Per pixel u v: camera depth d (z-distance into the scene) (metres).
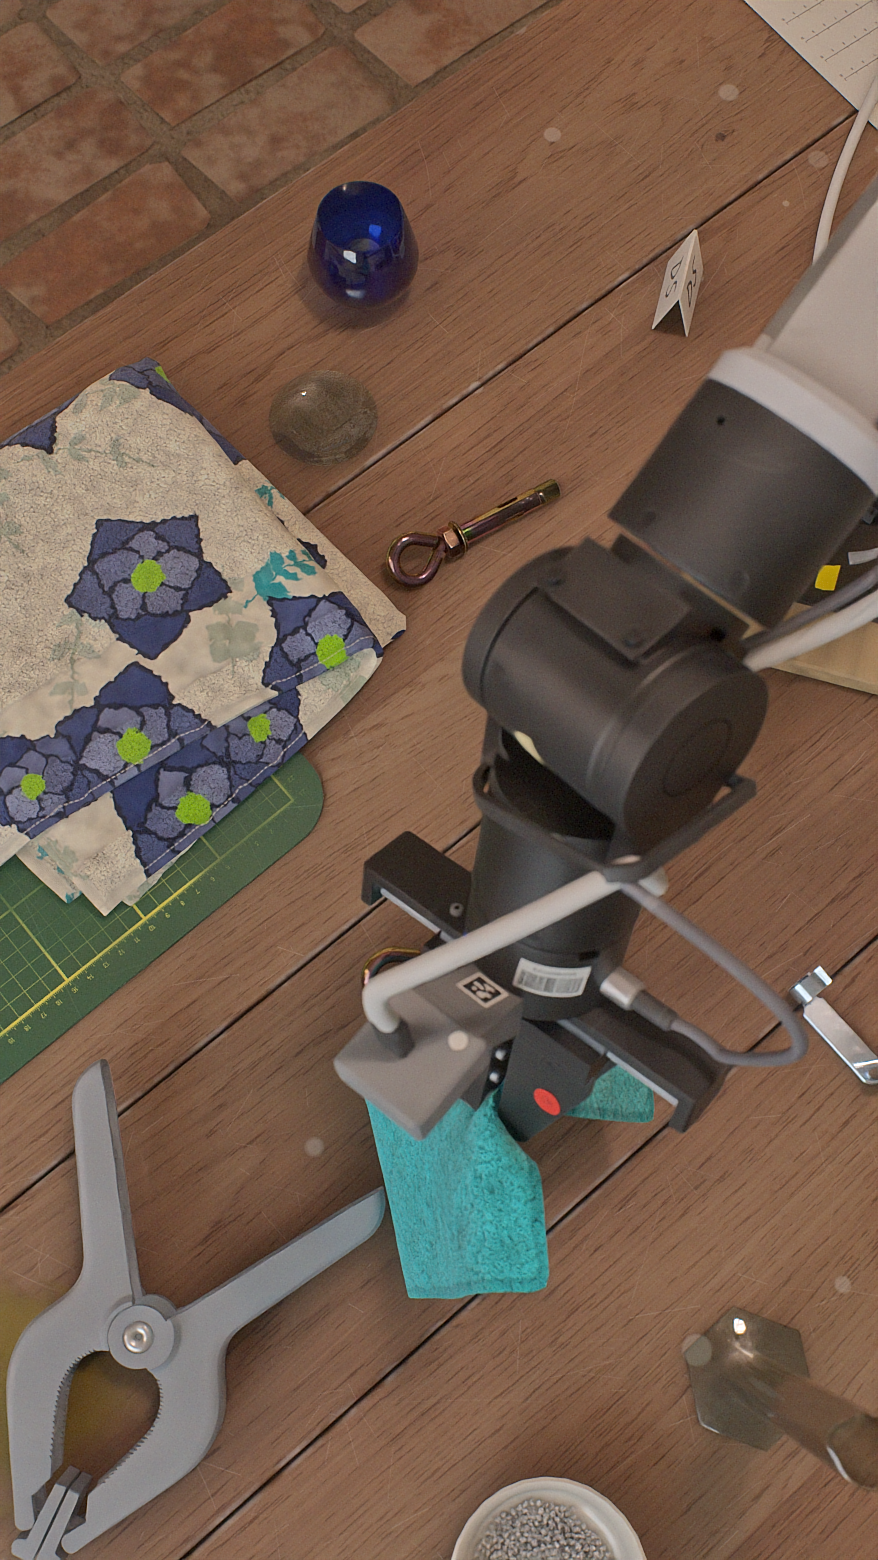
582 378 0.806
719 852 0.721
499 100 0.866
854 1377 0.646
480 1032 0.431
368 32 1.839
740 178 0.849
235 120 1.795
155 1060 0.687
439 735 0.740
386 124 0.860
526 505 0.769
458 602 0.763
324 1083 0.684
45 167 1.770
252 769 0.716
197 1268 0.658
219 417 0.797
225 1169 0.672
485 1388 0.643
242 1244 0.661
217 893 0.710
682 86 0.870
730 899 0.714
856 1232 0.665
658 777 0.366
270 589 0.729
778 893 0.715
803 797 0.730
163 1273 0.657
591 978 0.449
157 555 0.732
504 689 0.384
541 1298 0.655
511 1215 0.509
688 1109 0.447
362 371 0.806
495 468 0.788
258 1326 0.650
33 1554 0.595
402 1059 0.425
